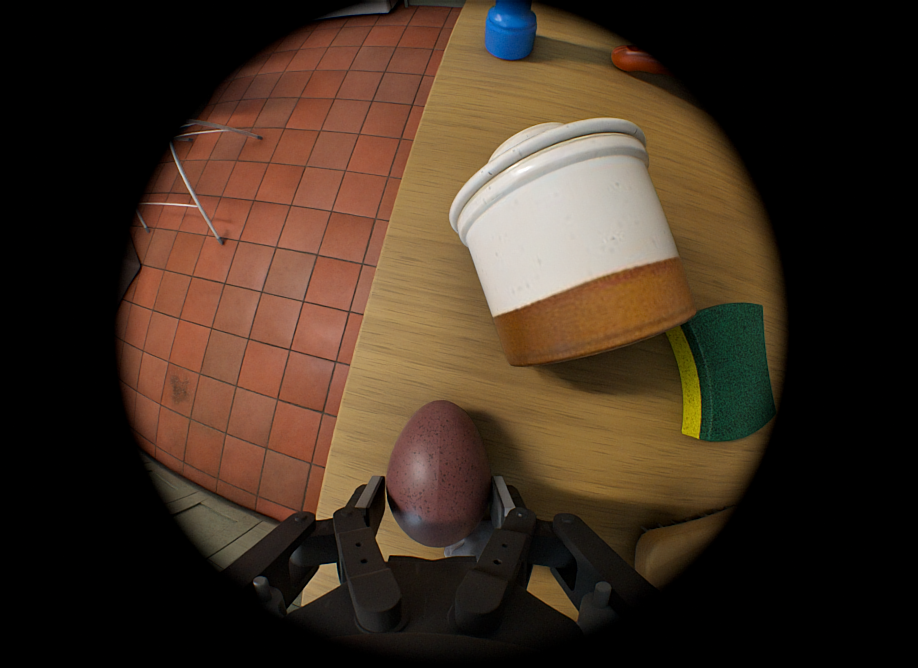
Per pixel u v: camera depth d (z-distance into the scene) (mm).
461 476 139
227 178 1255
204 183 1260
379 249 1169
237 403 1106
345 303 1144
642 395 192
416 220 216
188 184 947
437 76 235
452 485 136
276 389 1108
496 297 140
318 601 71
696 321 171
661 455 186
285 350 1128
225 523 854
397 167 1217
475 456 148
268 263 1182
